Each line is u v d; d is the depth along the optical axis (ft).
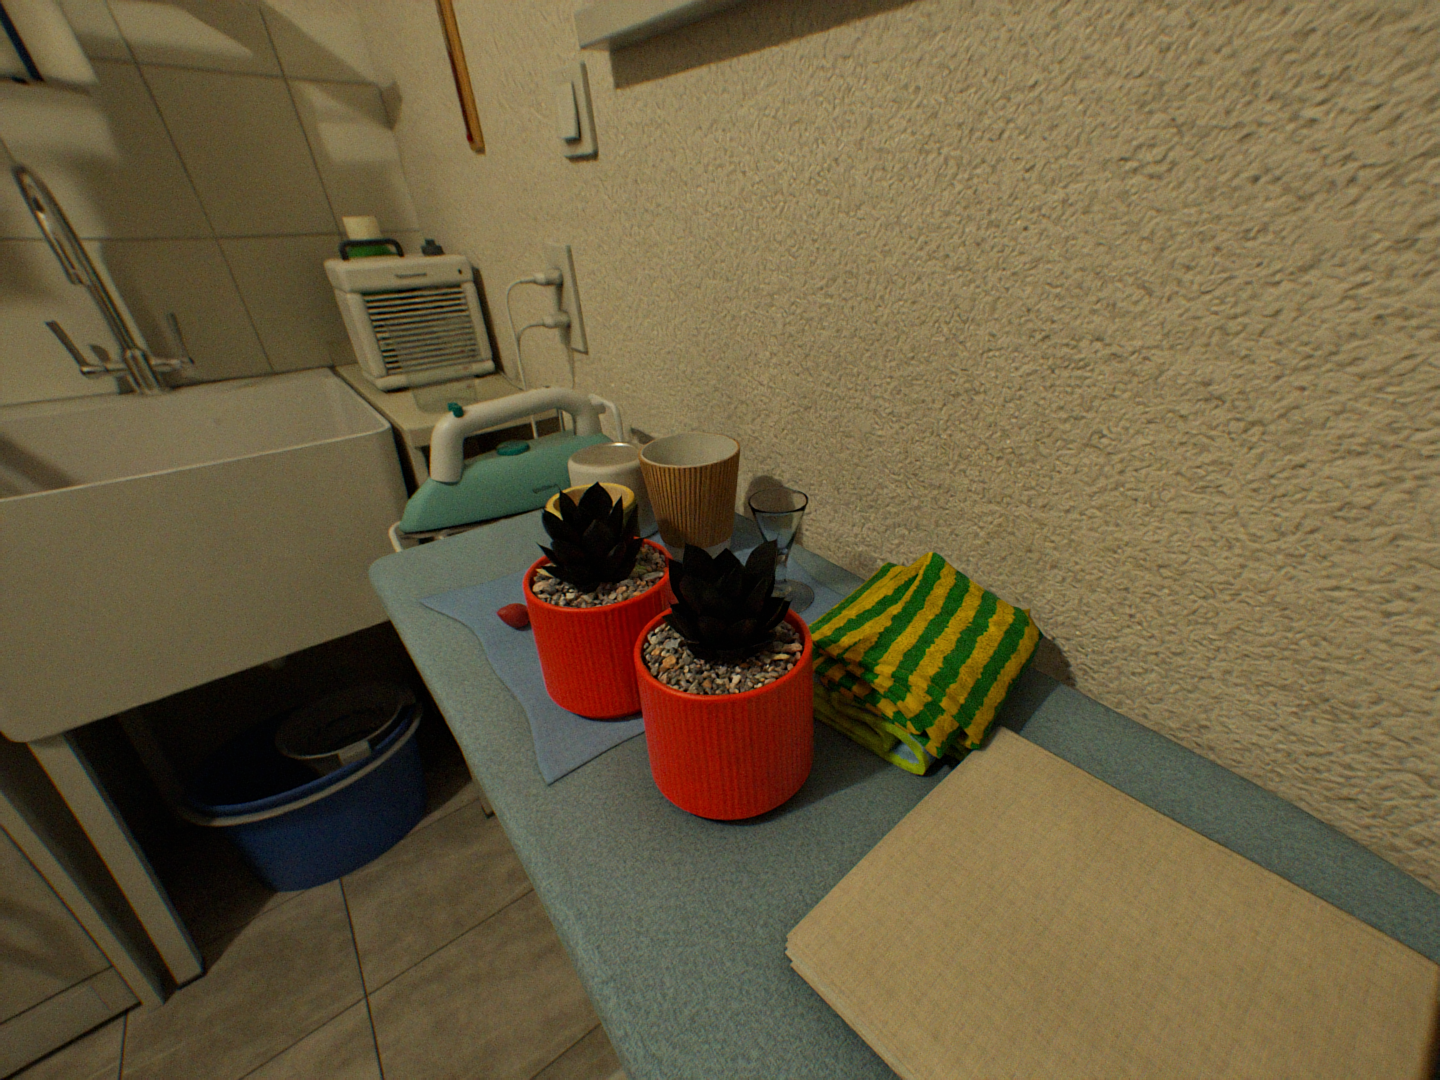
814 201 1.921
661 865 1.282
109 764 4.563
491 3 3.068
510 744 1.585
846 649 1.548
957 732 1.402
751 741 1.239
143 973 3.971
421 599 2.176
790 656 1.300
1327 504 1.220
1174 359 1.327
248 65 4.324
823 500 2.312
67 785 3.483
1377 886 1.209
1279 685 1.374
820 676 1.674
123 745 4.919
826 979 1.039
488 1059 3.680
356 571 3.803
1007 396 1.628
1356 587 1.229
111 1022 4.053
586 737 1.583
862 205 1.793
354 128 4.685
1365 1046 0.964
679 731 1.243
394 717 4.619
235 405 4.500
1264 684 1.394
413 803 4.941
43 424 4.068
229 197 4.451
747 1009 1.060
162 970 4.210
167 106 4.195
